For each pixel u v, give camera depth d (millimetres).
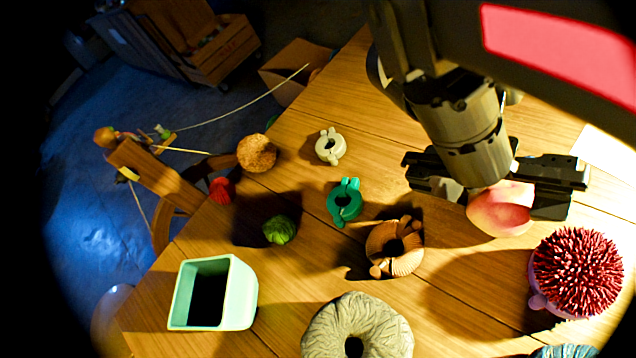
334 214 399
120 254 1561
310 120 566
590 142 357
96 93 3668
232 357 340
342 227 402
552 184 210
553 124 393
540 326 263
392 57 155
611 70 55
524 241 318
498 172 216
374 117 515
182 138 2066
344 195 425
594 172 333
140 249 1531
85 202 2044
